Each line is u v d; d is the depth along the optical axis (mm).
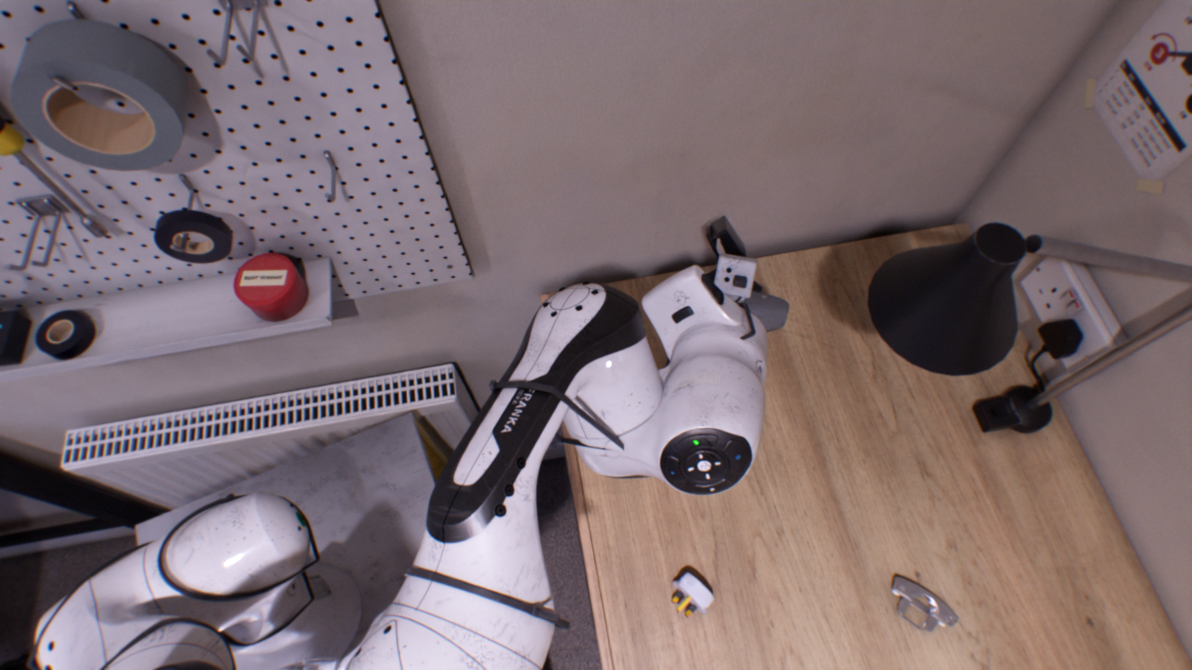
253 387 1227
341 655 957
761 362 611
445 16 636
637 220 980
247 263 836
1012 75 846
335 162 746
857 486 928
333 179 736
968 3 732
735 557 893
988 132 941
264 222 811
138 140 592
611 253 1045
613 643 852
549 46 687
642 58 721
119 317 863
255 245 846
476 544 446
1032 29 782
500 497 457
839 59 772
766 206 1006
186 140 683
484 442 487
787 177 952
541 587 464
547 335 546
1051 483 921
